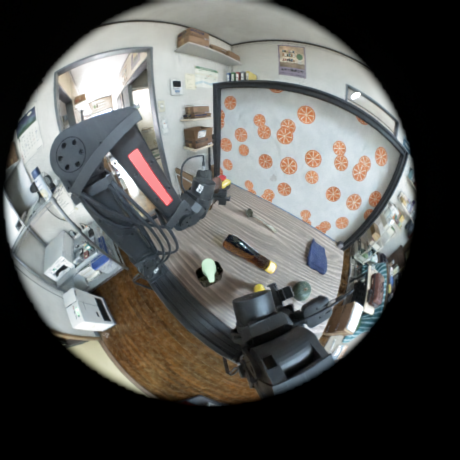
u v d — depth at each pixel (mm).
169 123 1086
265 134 428
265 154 479
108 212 121
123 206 135
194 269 363
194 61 777
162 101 885
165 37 382
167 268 328
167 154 1268
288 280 302
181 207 250
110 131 87
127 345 330
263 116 388
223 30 443
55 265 306
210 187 294
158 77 698
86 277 612
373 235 483
